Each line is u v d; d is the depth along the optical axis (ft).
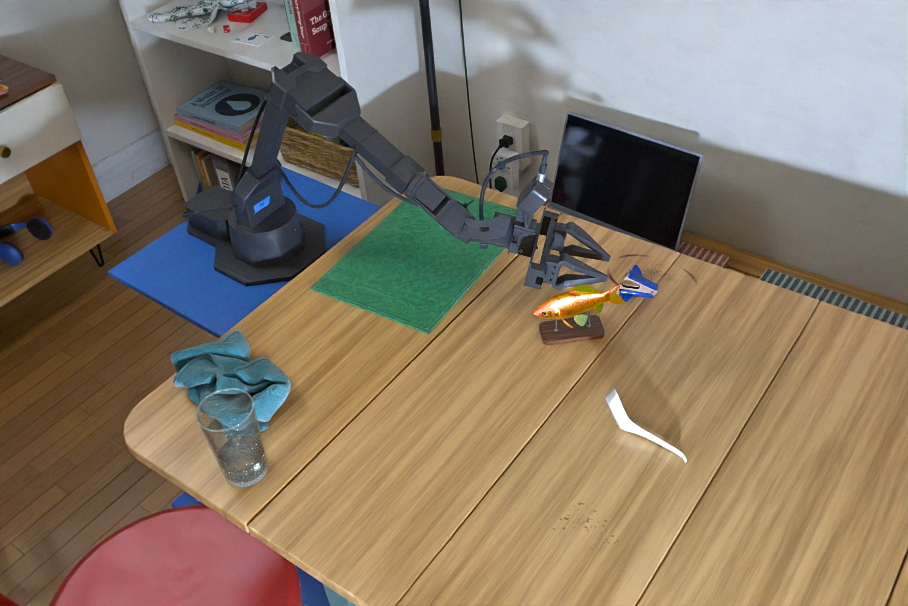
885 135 5.381
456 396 4.235
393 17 6.718
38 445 7.490
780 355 4.285
